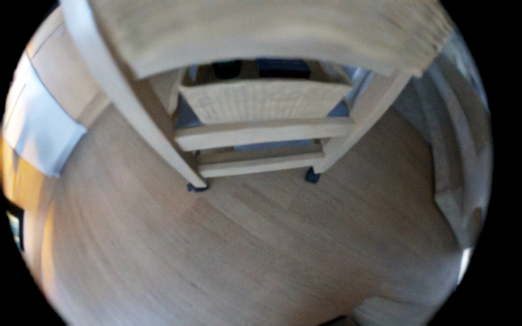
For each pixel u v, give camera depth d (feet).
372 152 1.843
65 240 1.059
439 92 1.286
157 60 0.366
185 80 0.605
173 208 1.550
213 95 0.588
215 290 1.160
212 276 1.234
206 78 0.961
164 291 1.096
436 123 1.684
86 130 2.074
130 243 1.318
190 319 0.948
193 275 1.227
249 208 1.564
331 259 1.270
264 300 1.106
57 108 1.101
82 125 1.966
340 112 0.848
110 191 1.597
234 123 0.798
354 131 0.835
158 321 0.855
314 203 1.568
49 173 1.206
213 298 1.112
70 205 1.401
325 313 0.944
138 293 1.017
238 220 1.509
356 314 0.775
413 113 2.240
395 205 1.458
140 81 0.447
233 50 0.391
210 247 1.378
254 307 1.067
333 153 1.126
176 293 1.103
